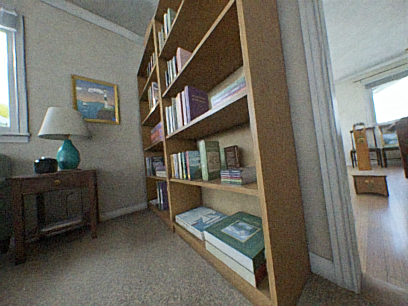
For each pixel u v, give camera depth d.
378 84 3.129
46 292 0.627
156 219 1.342
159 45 1.113
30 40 1.257
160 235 1.029
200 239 0.774
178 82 0.909
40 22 1.308
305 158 0.596
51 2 1.358
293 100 0.621
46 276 0.727
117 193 1.562
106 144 1.542
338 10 1.788
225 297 0.521
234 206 0.925
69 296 0.594
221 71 0.840
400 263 0.588
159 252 0.830
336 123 0.518
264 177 0.418
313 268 0.586
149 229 1.145
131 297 0.560
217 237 0.611
